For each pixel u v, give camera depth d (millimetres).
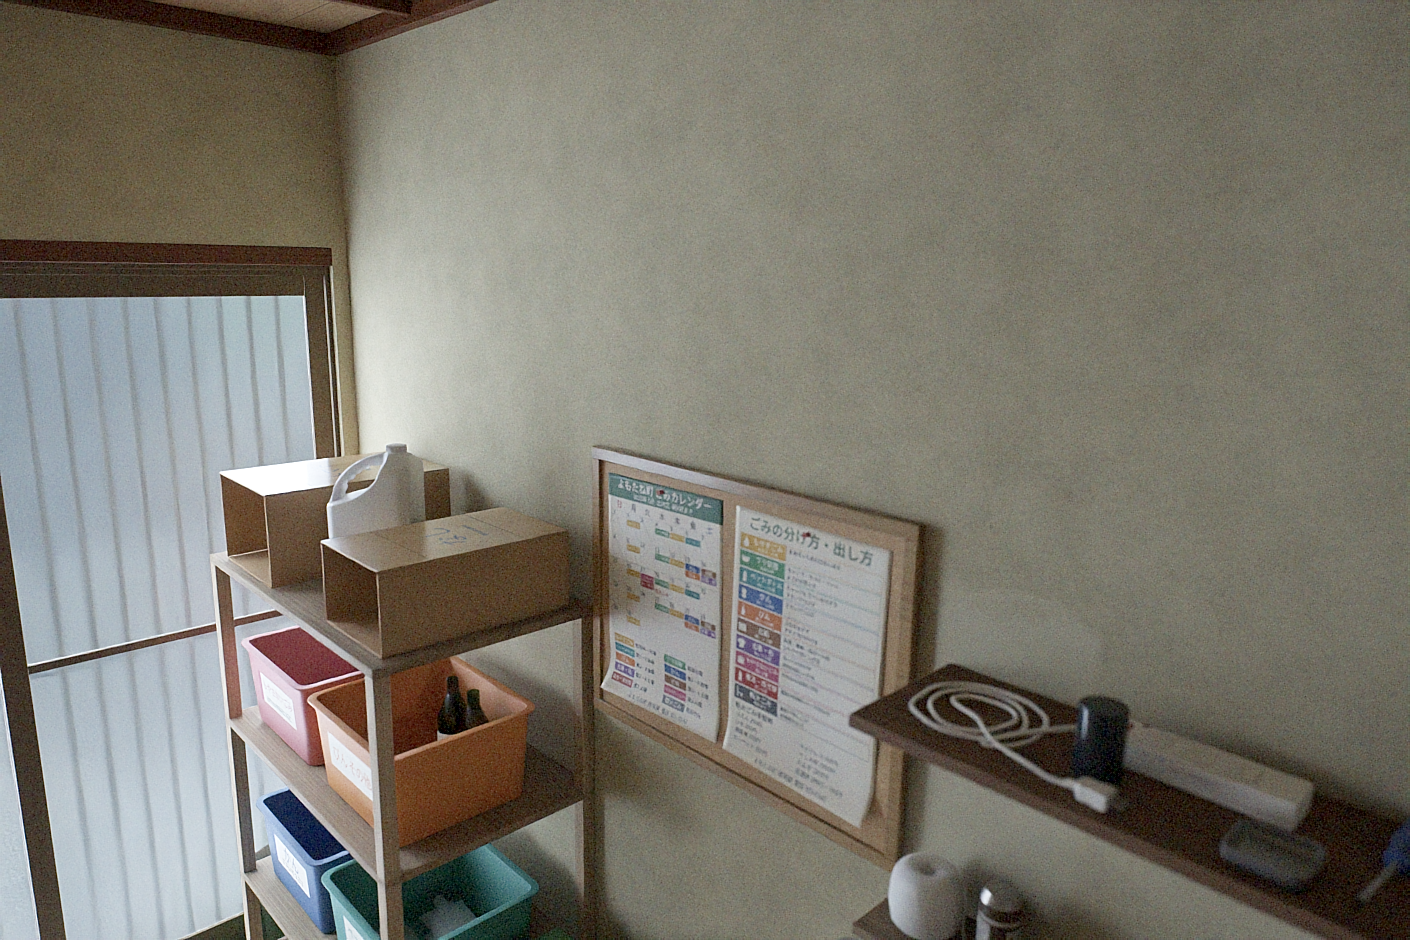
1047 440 1115
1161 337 1007
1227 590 992
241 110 2202
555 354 1817
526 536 1744
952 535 1227
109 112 2025
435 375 2172
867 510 1315
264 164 2256
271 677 2038
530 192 1806
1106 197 1029
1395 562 882
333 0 1880
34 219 1966
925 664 1285
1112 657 1093
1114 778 951
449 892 2161
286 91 2263
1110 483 1067
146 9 2016
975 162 1134
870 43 1218
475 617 1680
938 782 1295
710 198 1462
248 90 2205
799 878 1520
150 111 2077
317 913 2045
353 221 2374
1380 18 837
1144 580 1054
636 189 1584
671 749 1685
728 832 1632
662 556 1640
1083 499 1093
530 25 1736
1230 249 948
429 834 1737
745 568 1495
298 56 2268
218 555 2098
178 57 2097
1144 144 993
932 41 1154
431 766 1704
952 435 1207
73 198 2006
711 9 1409
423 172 2089
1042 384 1110
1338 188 876
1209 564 1002
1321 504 919
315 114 2317
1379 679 904
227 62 2166
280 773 1945
